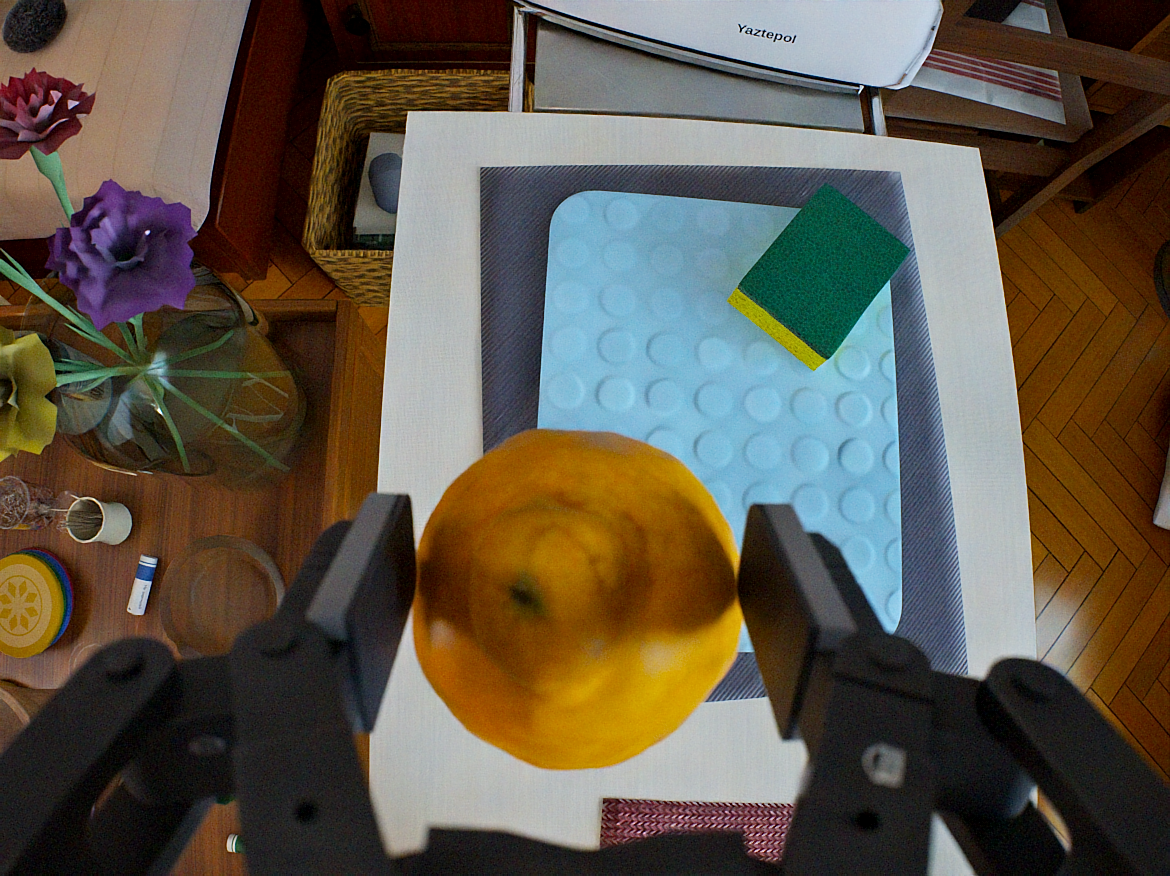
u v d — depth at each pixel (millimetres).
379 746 318
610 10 385
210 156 826
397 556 116
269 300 584
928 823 58
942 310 377
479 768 319
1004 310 379
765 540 116
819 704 92
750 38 381
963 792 83
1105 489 1259
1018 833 82
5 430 253
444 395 351
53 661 541
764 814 321
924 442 361
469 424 349
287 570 571
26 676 537
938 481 357
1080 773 68
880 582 342
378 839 56
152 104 744
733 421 353
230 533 573
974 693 87
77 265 255
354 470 629
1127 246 1367
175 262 276
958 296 379
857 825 58
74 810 61
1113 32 904
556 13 399
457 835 64
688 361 358
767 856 318
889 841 57
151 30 761
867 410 358
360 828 57
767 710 332
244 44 905
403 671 325
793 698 98
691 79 406
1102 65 694
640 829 317
